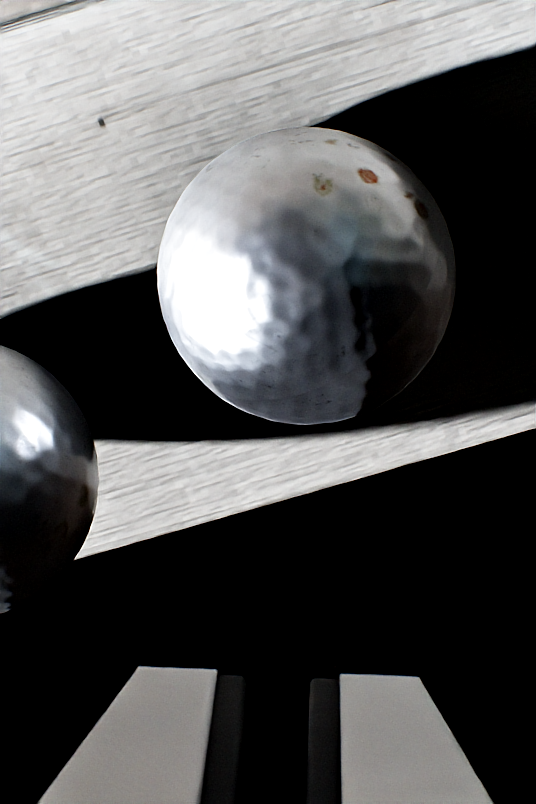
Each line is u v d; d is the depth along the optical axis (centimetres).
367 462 40.3
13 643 114.0
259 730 106.8
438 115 35.3
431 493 113.5
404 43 34.2
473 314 38.3
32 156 34.7
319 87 34.6
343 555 112.4
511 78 35.0
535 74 35.0
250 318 32.4
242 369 32.9
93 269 36.4
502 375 39.3
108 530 40.6
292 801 103.1
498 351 38.9
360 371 32.8
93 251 36.2
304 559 112.8
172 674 15.9
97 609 114.1
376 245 32.3
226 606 112.1
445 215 36.7
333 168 32.7
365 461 40.3
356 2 33.6
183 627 111.9
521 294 38.1
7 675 112.8
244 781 105.1
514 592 108.3
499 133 35.7
